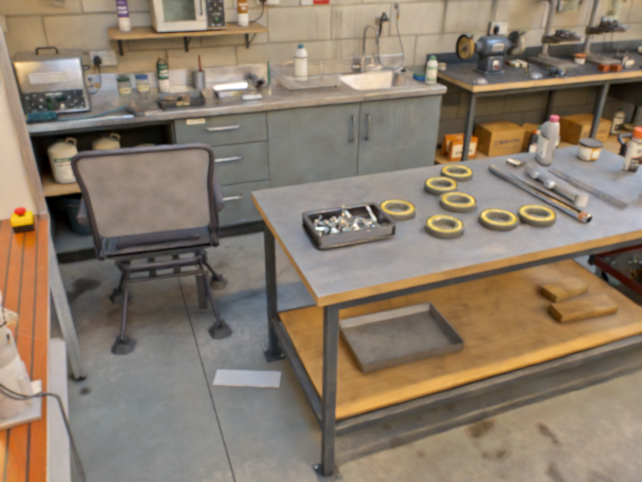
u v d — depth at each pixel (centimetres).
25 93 296.6
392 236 200.4
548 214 212.0
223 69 372.8
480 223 208.7
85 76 318.1
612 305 260.4
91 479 210.9
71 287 321.1
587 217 209.1
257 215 367.8
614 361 271.8
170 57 359.7
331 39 392.2
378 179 245.1
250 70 379.5
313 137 356.0
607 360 272.3
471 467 217.6
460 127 465.4
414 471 215.7
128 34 318.7
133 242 257.5
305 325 251.9
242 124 335.5
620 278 306.8
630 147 251.1
